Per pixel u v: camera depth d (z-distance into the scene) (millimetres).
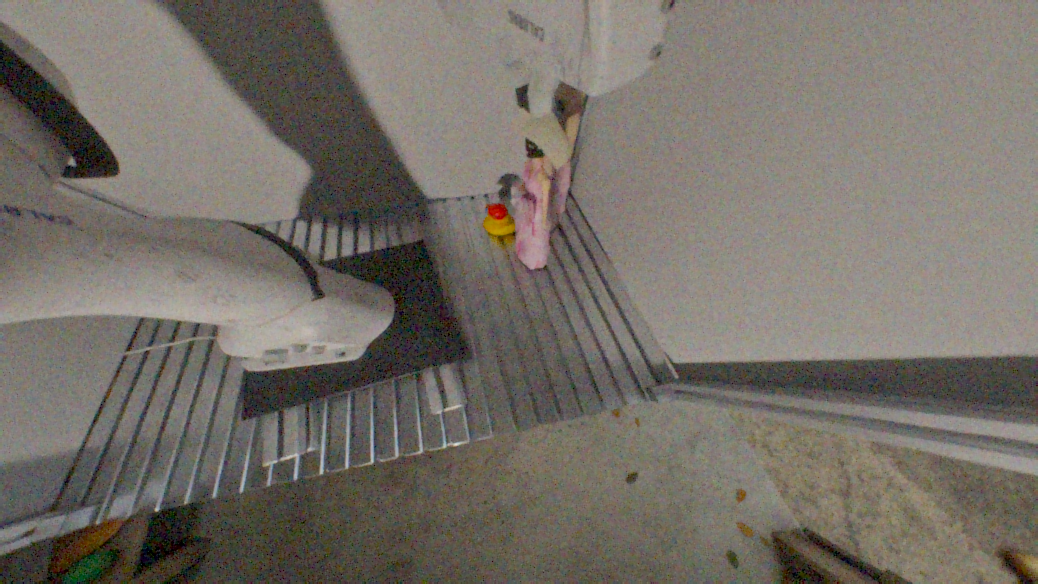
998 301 119
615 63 118
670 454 943
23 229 100
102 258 122
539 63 149
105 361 381
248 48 282
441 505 871
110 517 305
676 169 277
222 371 391
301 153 408
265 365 342
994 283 119
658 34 115
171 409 370
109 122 322
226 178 426
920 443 137
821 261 178
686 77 236
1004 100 105
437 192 549
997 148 109
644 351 406
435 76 341
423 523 848
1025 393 119
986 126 110
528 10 130
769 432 985
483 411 362
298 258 247
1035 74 98
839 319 178
